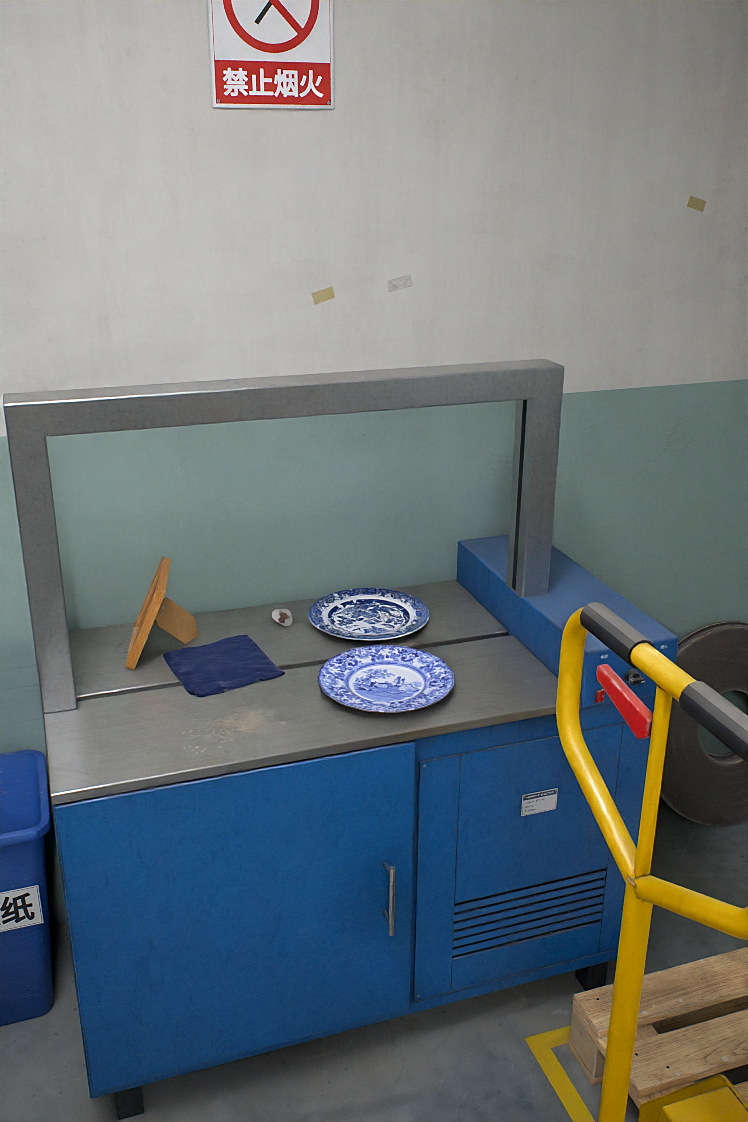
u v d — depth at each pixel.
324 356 2.195
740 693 2.941
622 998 1.289
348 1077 2.079
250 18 1.916
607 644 1.217
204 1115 1.996
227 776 1.737
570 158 2.216
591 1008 2.061
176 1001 1.870
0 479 2.068
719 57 2.244
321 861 1.864
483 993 2.148
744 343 2.526
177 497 2.199
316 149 2.040
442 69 2.064
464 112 2.108
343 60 1.998
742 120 2.315
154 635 2.170
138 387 1.776
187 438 2.161
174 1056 1.914
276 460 2.242
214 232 2.033
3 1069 2.092
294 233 2.084
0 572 2.134
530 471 2.023
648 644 1.172
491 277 2.253
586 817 2.059
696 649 2.766
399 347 2.242
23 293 1.960
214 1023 1.917
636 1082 1.900
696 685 1.078
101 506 2.153
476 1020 2.215
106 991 1.812
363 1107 2.015
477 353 2.306
